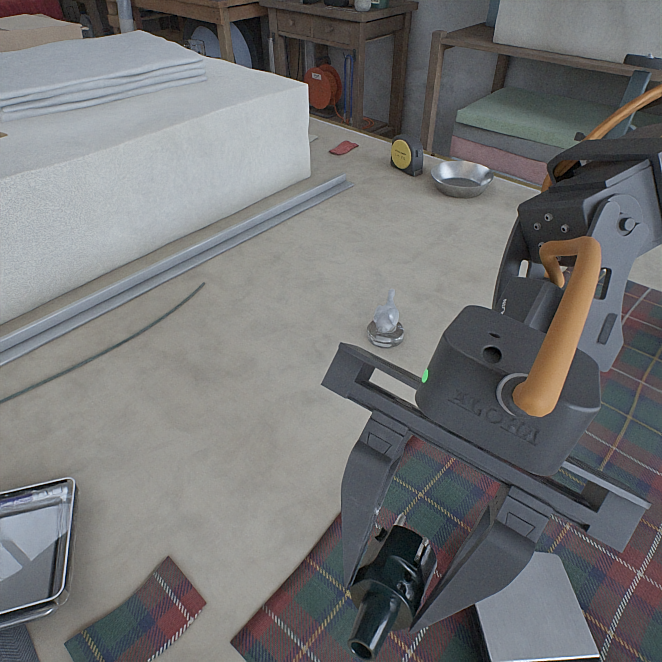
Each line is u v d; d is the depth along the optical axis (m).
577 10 1.710
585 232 0.215
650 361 0.601
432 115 2.243
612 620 0.389
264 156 0.889
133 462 0.504
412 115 3.082
